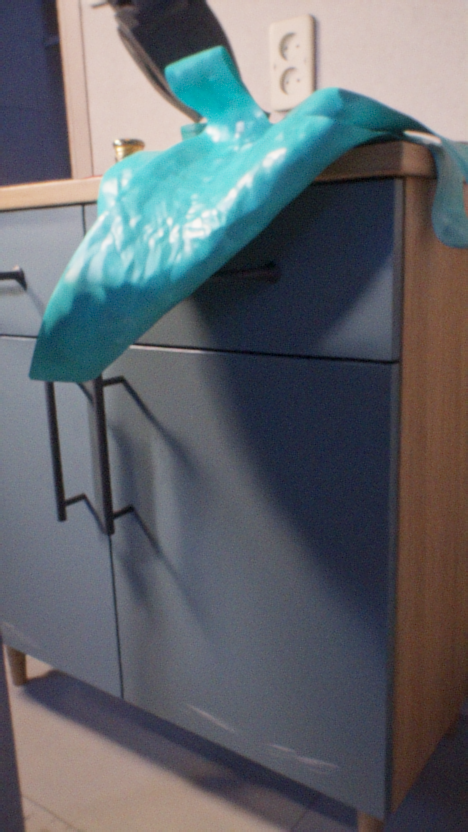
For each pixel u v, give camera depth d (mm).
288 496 726
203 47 712
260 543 760
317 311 662
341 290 643
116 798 964
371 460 661
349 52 1005
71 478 923
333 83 1028
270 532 749
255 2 1073
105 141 1303
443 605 817
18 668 1211
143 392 815
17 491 999
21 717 1139
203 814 932
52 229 846
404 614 717
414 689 766
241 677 819
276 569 755
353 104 584
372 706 719
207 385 757
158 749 1056
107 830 912
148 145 1247
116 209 673
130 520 873
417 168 599
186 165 679
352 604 708
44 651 1043
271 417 717
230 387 740
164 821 923
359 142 571
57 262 853
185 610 850
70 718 1132
